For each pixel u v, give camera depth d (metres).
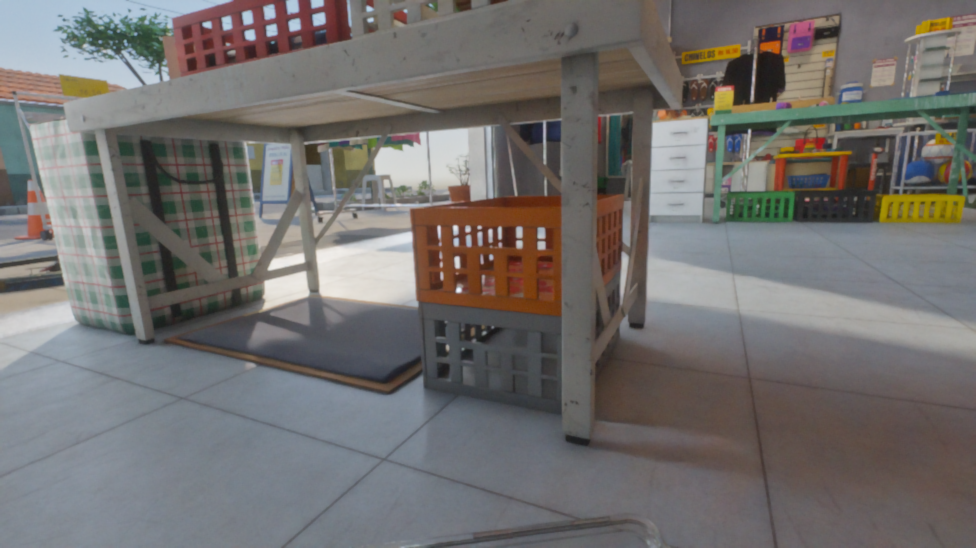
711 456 0.586
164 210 1.207
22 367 0.974
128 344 1.096
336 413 0.730
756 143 6.002
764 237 2.422
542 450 0.612
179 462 0.615
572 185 0.554
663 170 3.236
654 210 3.296
